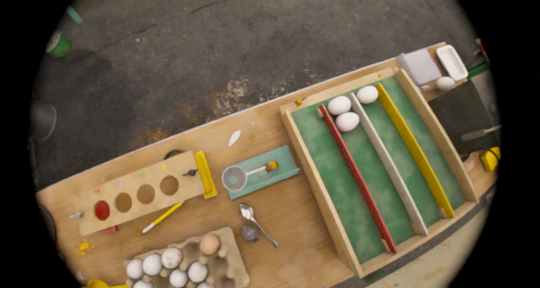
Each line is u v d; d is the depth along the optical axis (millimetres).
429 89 567
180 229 495
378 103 520
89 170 526
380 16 1617
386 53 1537
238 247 488
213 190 505
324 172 468
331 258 483
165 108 1426
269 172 515
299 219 503
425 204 434
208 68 1494
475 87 386
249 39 1548
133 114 1415
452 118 478
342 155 478
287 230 497
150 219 499
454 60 599
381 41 1560
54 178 1308
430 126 481
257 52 1524
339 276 473
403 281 318
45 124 1299
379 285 339
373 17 1612
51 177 1308
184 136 546
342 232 394
